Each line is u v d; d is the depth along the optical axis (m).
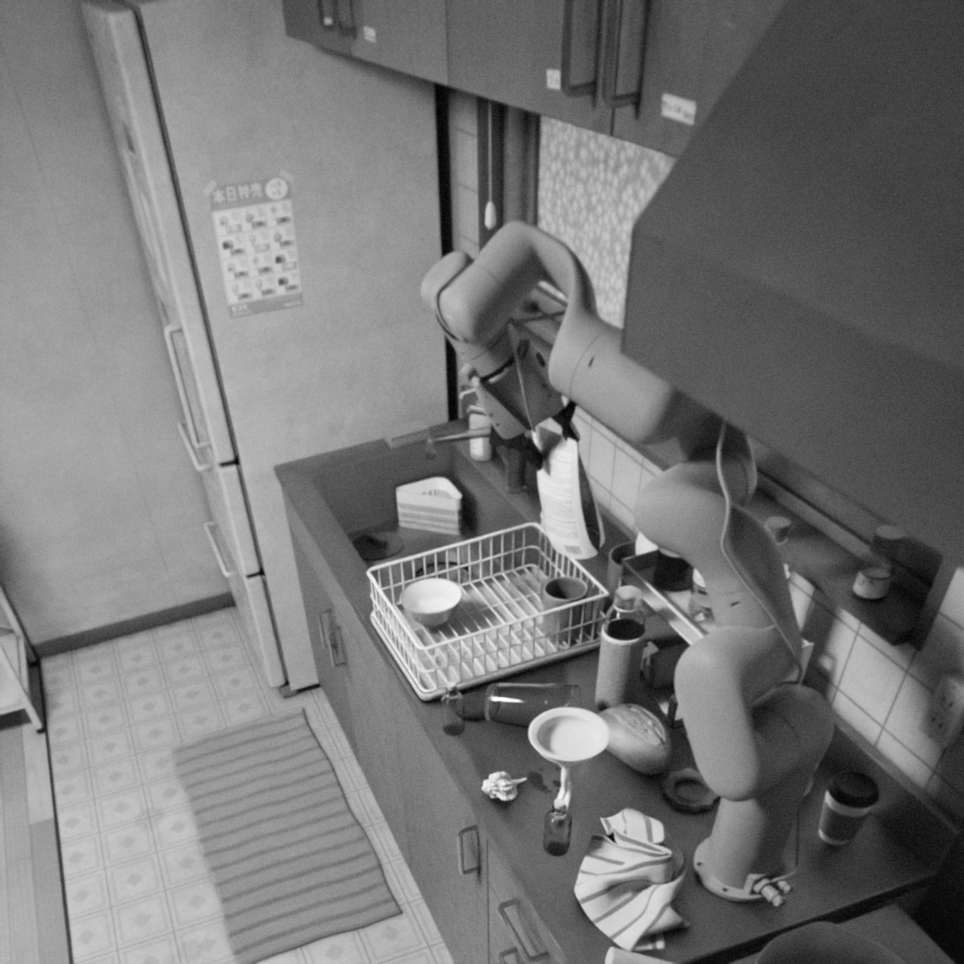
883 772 1.266
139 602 3.224
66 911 2.409
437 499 2.281
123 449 2.841
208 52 1.756
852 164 0.405
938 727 1.146
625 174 1.611
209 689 3.015
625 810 1.339
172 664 3.137
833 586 1.241
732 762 1.009
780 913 1.214
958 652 1.102
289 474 2.273
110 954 2.294
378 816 2.527
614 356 0.954
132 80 1.749
